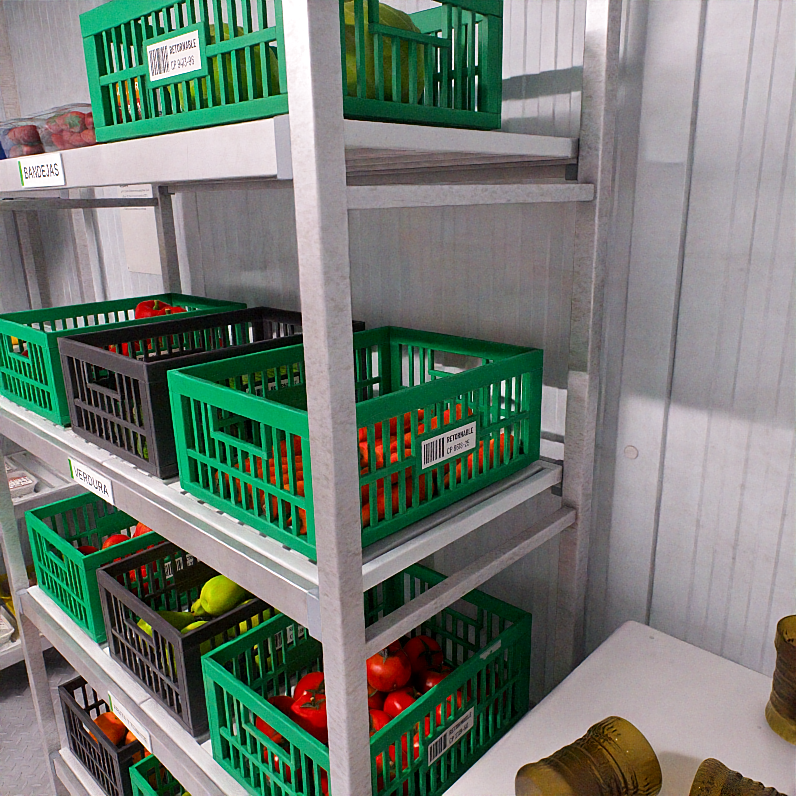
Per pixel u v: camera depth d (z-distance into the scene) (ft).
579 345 2.997
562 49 3.008
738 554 2.960
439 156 2.728
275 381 3.257
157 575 4.536
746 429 2.815
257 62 2.634
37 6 6.428
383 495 2.655
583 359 2.998
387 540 2.568
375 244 4.053
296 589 2.290
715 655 2.905
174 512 2.845
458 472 2.937
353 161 3.063
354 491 2.065
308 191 1.789
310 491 2.309
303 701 3.204
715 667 2.829
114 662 4.174
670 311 2.925
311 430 2.012
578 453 3.122
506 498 2.919
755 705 2.616
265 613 4.253
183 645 3.381
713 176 2.690
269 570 2.389
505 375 2.910
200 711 3.531
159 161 2.294
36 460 7.525
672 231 2.846
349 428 2.002
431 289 3.835
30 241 7.425
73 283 7.274
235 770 3.263
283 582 2.338
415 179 3.480
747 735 2.473
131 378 3.116
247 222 4.886
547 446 3.527
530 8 3.068
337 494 2.015
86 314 4.831
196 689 3.487
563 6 2.962
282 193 4.544
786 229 2.562
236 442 2.582
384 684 3.441
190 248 5.494
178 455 2.948
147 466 3.189
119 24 2.497
